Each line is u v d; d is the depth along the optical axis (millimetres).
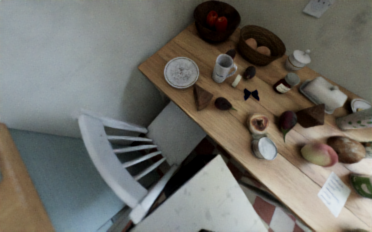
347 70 490
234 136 413
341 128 439
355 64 464
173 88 483
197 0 652
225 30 597
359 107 473
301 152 388
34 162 296
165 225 313
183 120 734
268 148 359
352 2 380
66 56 336
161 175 1010
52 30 287
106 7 346
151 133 694
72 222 264
